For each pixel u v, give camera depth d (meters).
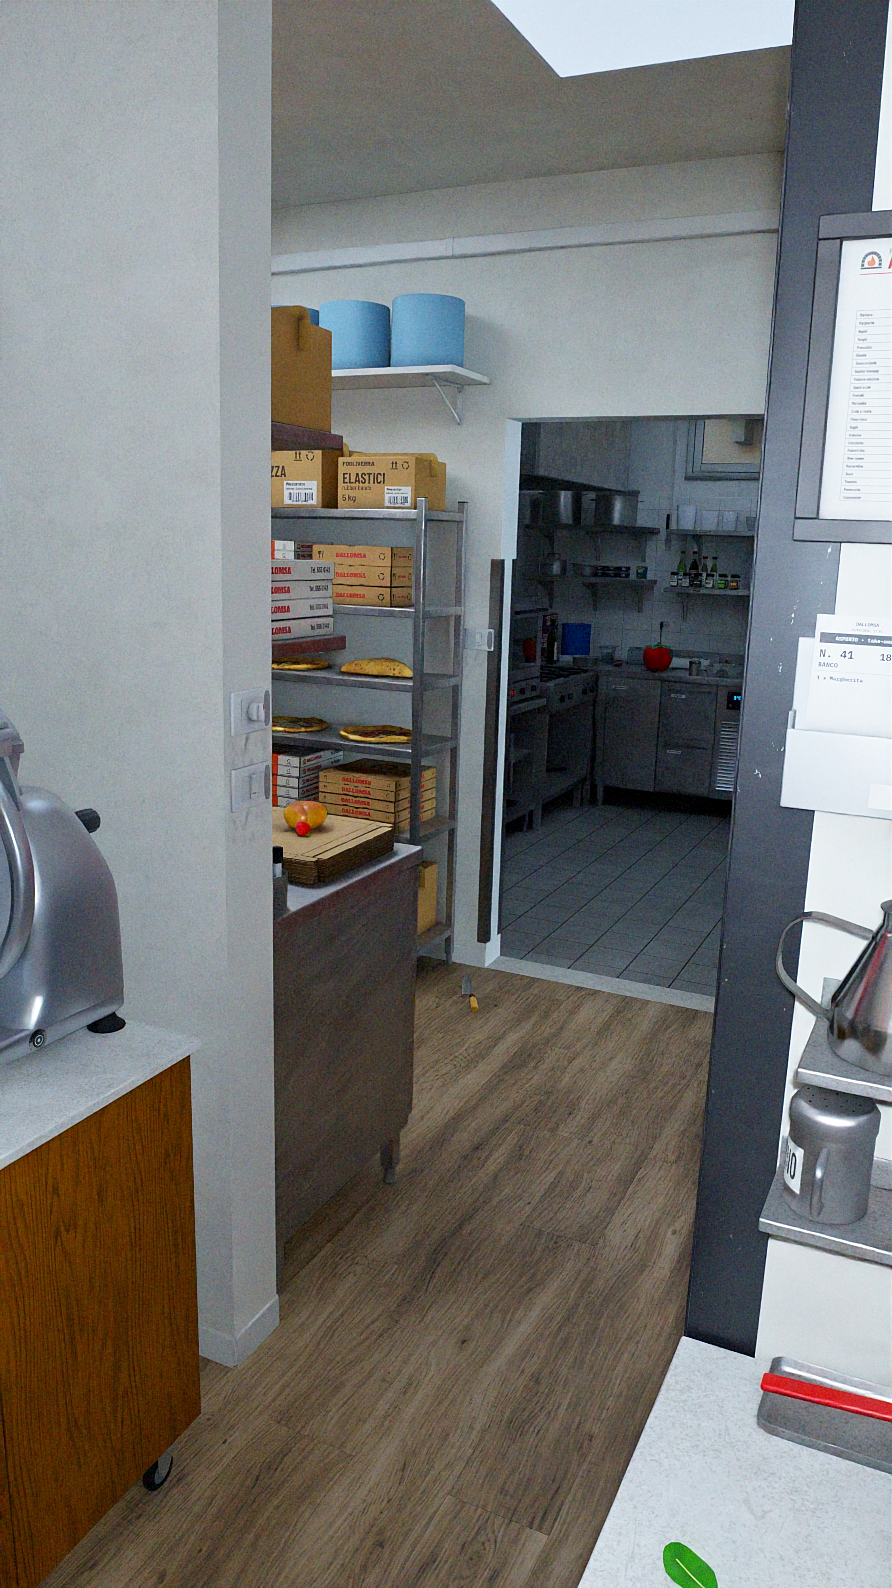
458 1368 2.268
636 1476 0.909
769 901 0.974
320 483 3.989
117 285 1.896
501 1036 3.837
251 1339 2.285
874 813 0.899
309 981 2.390
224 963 2.067
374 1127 2.760
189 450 1.893
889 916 0.852
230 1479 1.974
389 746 4.073
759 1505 0.882
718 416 3.754
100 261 1.902
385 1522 1.895
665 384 3.749
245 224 1.852
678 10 2.488
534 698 6.392
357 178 3.870
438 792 4.410
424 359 3.800
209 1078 2.136
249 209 1.856
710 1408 0.985
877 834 0.927
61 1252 1.585
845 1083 0.837
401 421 4.189
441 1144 3.130
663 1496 0.889
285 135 3.468
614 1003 4.144
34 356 2.001
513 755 6.313
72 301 1.943
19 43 1.893
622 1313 2.449
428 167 3.735
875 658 0.893
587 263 3.785
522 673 6.142
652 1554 0.836
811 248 0.864
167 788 2.049
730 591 7.069
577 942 4.781
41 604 2.101
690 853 6.241
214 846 2.026
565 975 4.403
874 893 0.937
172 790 2.045
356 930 2.554
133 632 2.017
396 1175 2.968
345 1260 2.605
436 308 3.767
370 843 2.656
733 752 6.846
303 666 4.232
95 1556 1.807
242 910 2.090
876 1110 0.914
